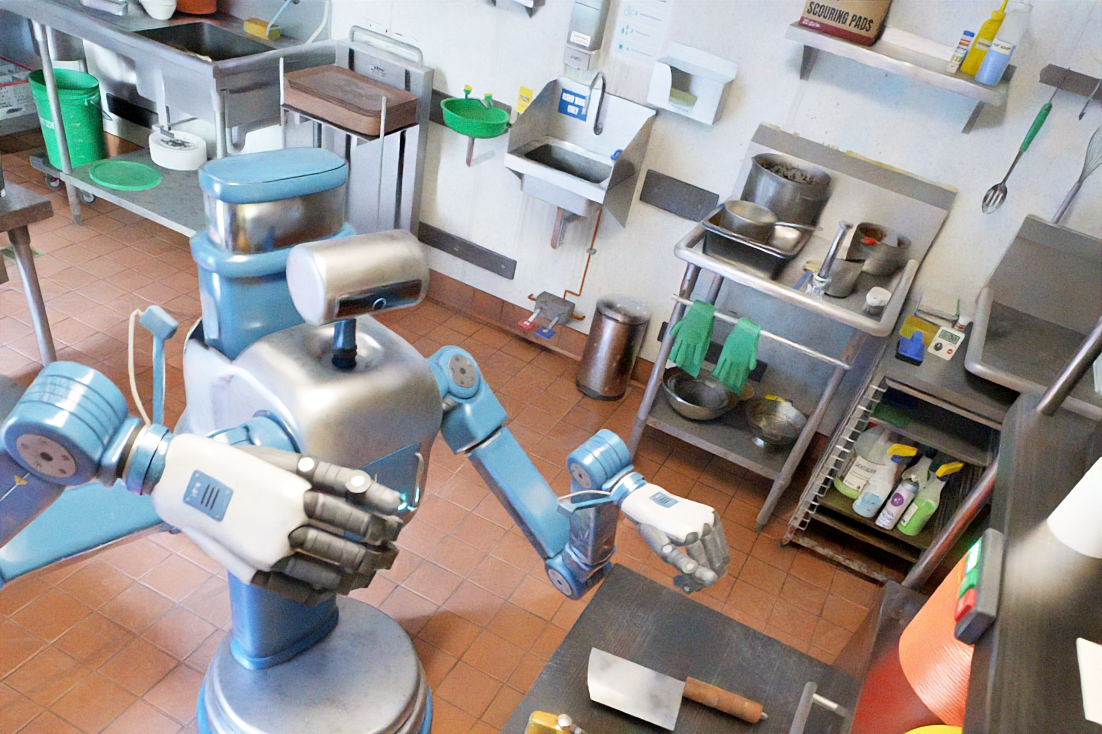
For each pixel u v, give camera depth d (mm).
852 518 3006
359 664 2093
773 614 2946
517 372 3767
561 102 3282
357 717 1982
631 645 1439
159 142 3983
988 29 2513
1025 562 817
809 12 2619
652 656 1430
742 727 1357
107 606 2429
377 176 3688
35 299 2319
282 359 1358
